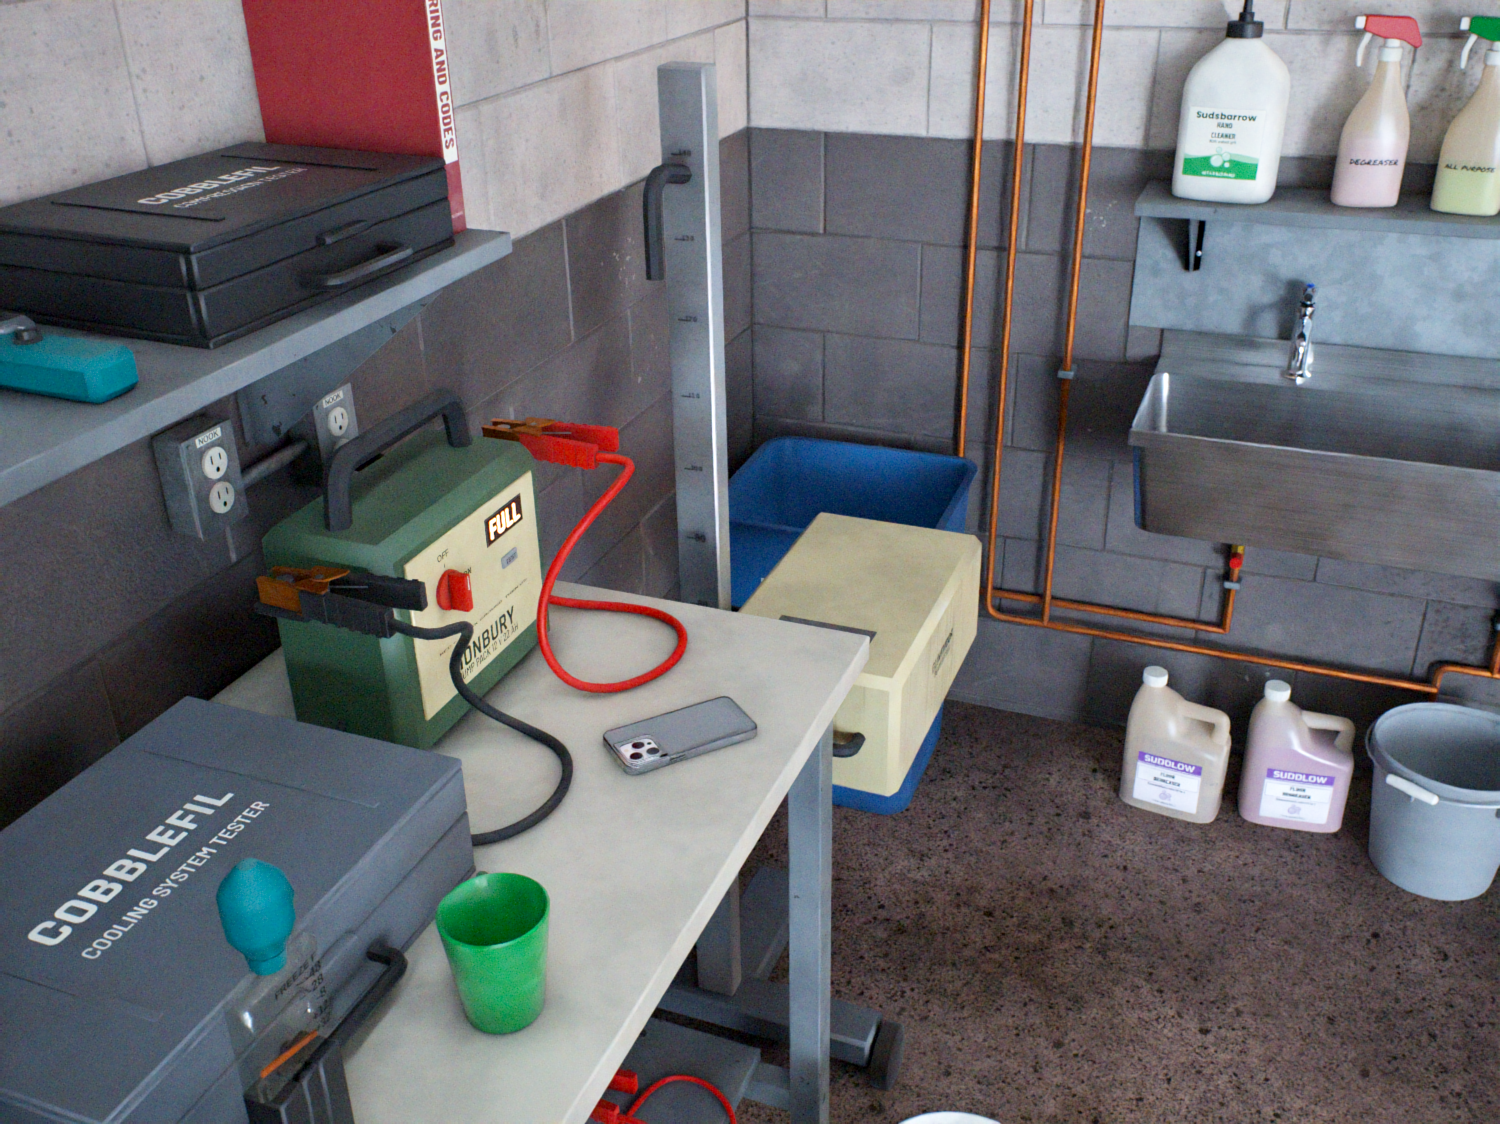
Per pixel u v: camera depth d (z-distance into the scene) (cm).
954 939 250.7
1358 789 287.5
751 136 278.9
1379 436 248.7
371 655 138.1
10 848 114.9
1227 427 257.6
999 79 257.1
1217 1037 229.9
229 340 114.9
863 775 184.1
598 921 124.1
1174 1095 219.7
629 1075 173.3
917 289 280.0
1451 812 247.2
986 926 253.5
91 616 141.0
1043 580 297.3
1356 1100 218.5
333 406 164.1
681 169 165.2
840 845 274.2
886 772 182.5
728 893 216.2
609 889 127.8
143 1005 99.2
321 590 127.7
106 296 115.5
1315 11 234.4
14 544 131.1
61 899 109.3
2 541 129.8
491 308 200.9
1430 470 219.5
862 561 205.6
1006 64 255.5
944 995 238.9
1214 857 269.4
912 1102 219.2
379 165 134.4
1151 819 279.9
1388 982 240.3
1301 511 231.1
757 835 138.1
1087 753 299.9
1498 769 263.3
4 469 92.8
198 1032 97.4
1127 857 269.8
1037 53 252.8
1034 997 238.2
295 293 121.1
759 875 251.5
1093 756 298.9
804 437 294.5
